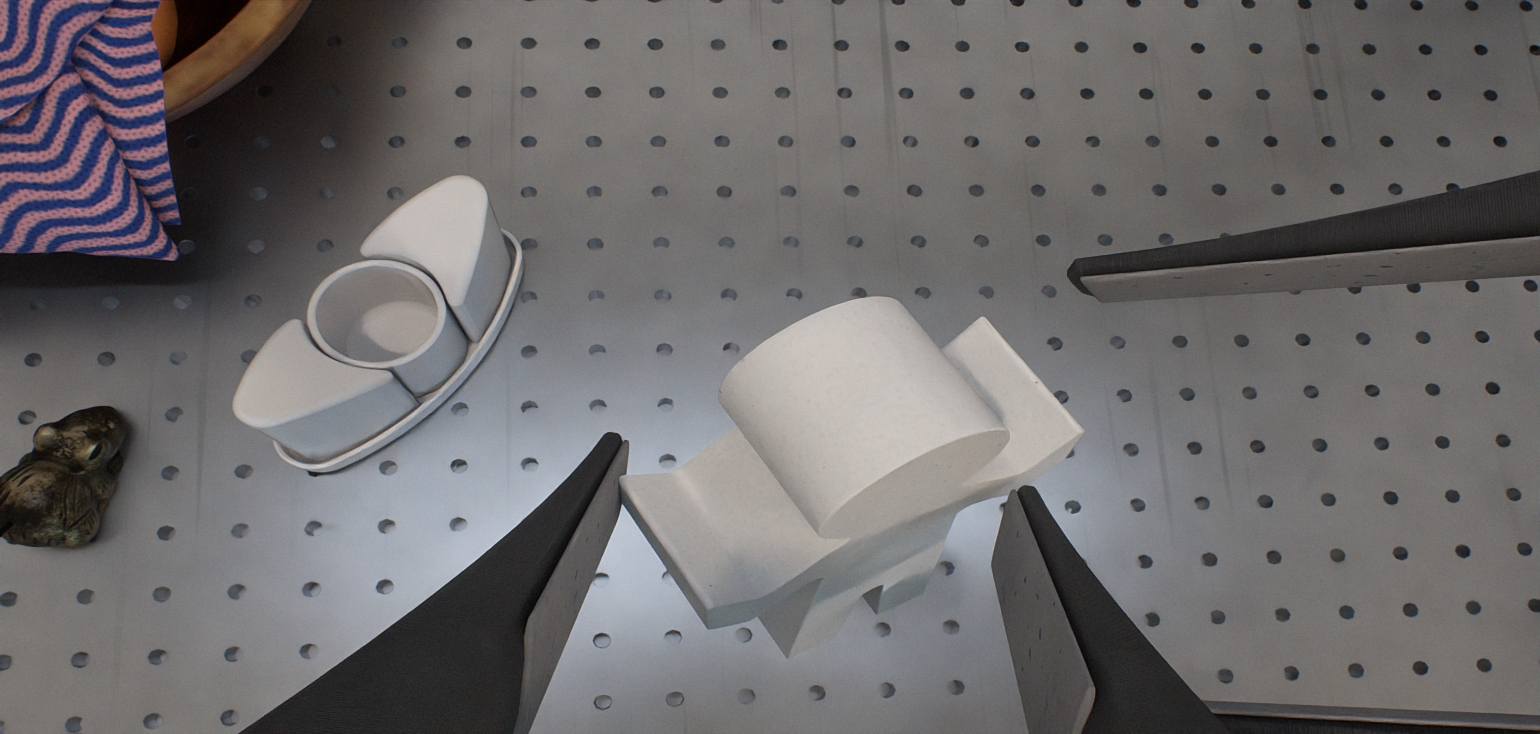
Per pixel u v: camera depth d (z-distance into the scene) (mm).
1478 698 512
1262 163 566
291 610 481
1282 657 510
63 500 461
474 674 131
